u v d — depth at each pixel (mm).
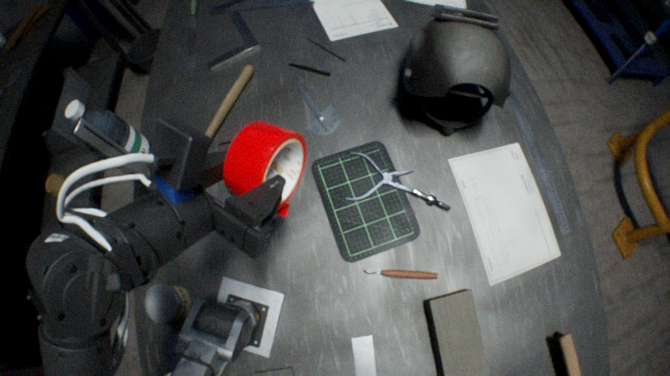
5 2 1044
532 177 633
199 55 780
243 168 302
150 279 192
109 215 179
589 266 560
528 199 617
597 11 1871
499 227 600
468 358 486
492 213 610
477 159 650
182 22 837
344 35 776
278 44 775
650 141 1657
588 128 1694
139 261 184
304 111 701
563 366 468
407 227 606
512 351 517
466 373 477
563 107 1747
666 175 1560
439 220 611
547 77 1830
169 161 187
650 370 1128
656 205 1108
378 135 675
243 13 829
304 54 759
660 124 1191
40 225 1332
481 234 597
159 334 549
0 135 787
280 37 784
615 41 1747
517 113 687
